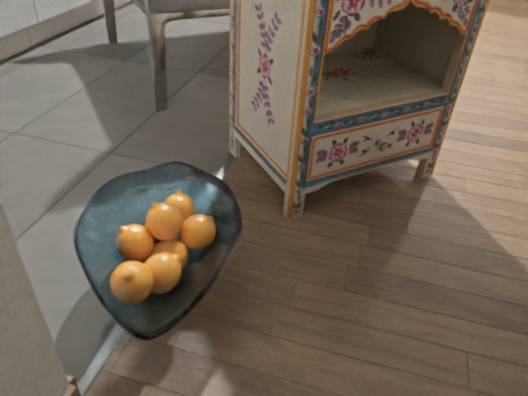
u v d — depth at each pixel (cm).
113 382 69.2
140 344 74.8
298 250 94.9
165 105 141.6
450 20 92.3
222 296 83.9
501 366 75.5
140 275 65.8
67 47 180.5
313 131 90.8
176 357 73.3
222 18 224.6
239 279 87.5
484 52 206.4
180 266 73.4
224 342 76.0
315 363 73.9
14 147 120.1
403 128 104.2
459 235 101.9
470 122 148.0
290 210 100.9
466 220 106.4
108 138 126.6
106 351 73.2
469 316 83.6
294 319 80.7
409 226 103.4
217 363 72.8
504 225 105.8
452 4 90.1
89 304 80.7
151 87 155.1
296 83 84.5
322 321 80.7
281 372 72.2
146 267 67.9
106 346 73.9
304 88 83.6
